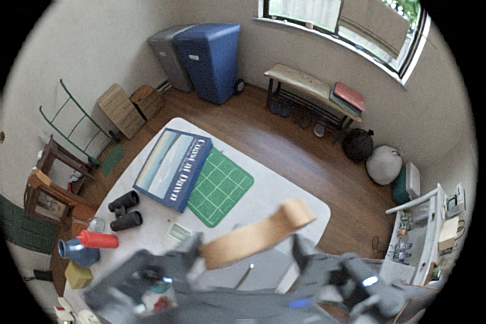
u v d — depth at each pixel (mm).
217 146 564
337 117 1373
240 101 1710
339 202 1122
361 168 1245
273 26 1023
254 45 1342
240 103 1694
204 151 501
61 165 977
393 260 602
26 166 425
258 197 471
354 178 1206
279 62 1362
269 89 1388
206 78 1347
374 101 951
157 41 1120
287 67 1299
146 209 465
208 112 1654
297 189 474
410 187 768
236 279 293
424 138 633
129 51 1156
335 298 572
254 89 1808
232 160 535
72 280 206
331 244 968
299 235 104
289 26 927
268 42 1222
